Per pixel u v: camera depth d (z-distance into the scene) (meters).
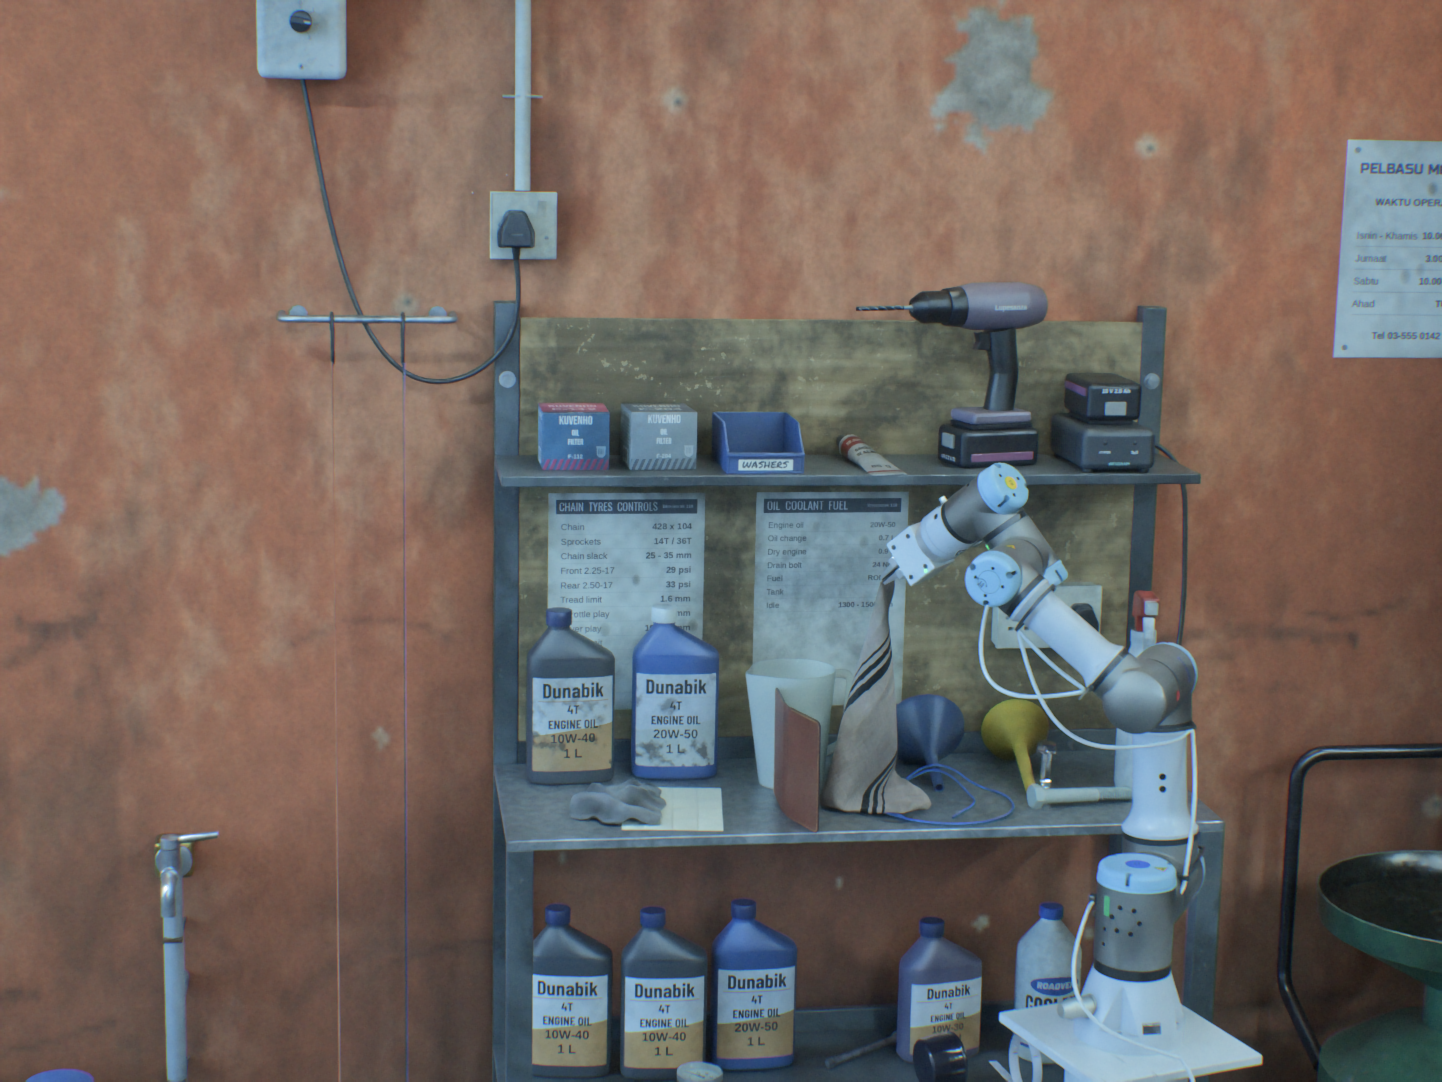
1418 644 3.373
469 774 3.190
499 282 3.074
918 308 3.007
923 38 3.102
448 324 3.074
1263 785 3.376
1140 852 2.772
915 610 3.210
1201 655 3.324
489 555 3.139
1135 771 2.783
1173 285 3.218
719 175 3.094
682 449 2.990
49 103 2.946
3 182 2.955
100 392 3.021
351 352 3.061
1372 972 3.458
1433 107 3.229
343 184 3.020
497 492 3.089
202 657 3.104
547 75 3.035
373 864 3.192
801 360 3.122
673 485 2.952
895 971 3.340
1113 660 2.671
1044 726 3.203
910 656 3.221
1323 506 3.312
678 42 3.054
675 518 3.134
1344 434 3.297
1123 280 3.206
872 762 2.999
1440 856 3.255
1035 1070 3.059
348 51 2.991
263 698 3.126
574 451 2.967
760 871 3.280
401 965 3.224
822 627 3.193
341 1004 3.221
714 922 3.284
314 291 3.039
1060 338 3.172
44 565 3.050
